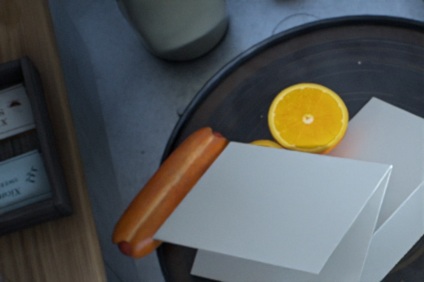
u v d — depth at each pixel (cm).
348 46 104.1
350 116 101.6
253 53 104.1
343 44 104.2
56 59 89.2
